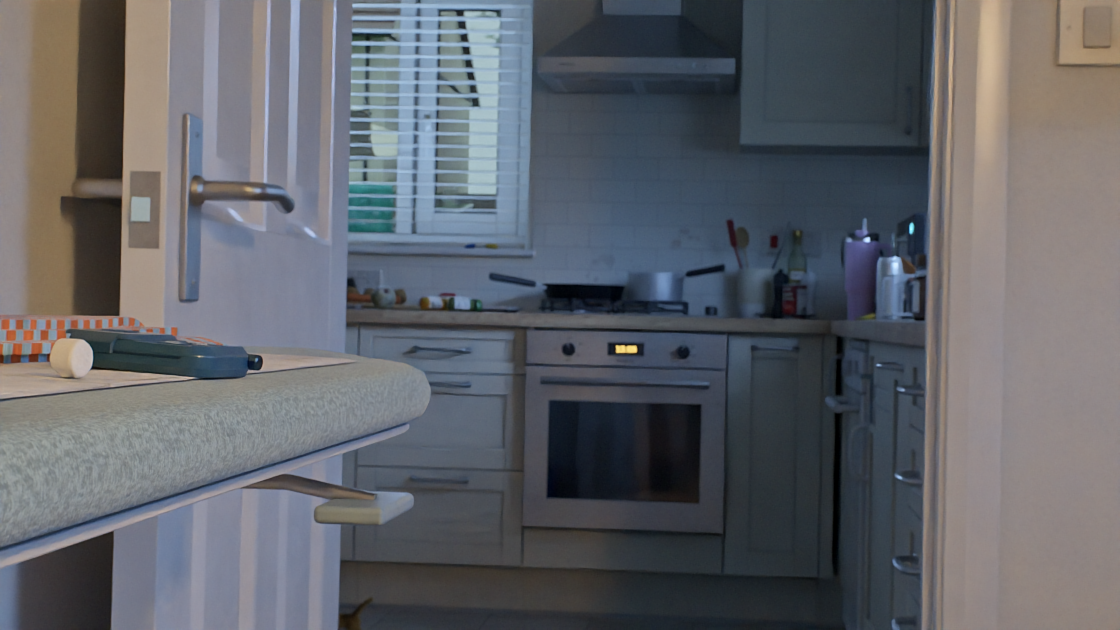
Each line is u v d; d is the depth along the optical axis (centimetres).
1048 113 203.2
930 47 530.3
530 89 596.6
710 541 517.4
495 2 599.1
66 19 147.4
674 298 552.6
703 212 575.4
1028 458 203.2
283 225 176.7
